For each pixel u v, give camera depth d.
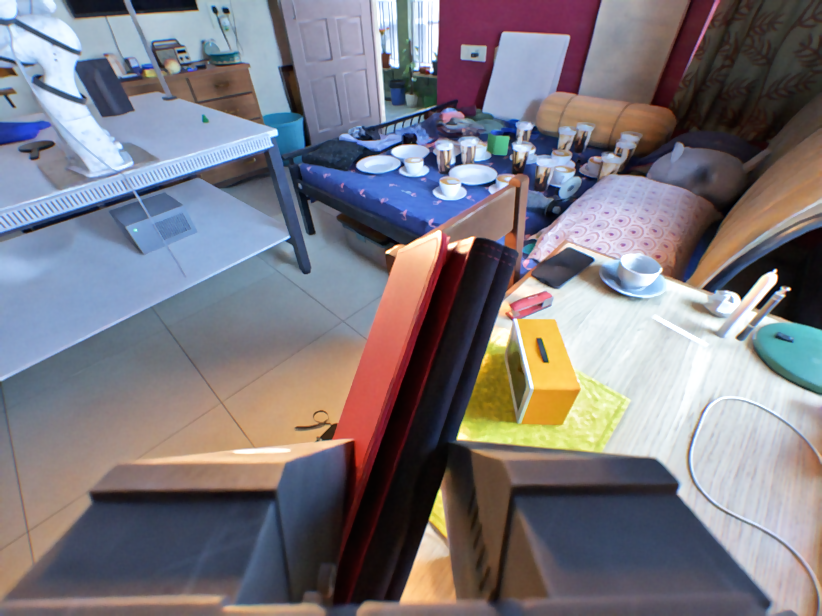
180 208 1.741
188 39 2.515
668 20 1.713
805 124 1.162
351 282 1.882
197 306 1.775
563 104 1.984
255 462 0.052
